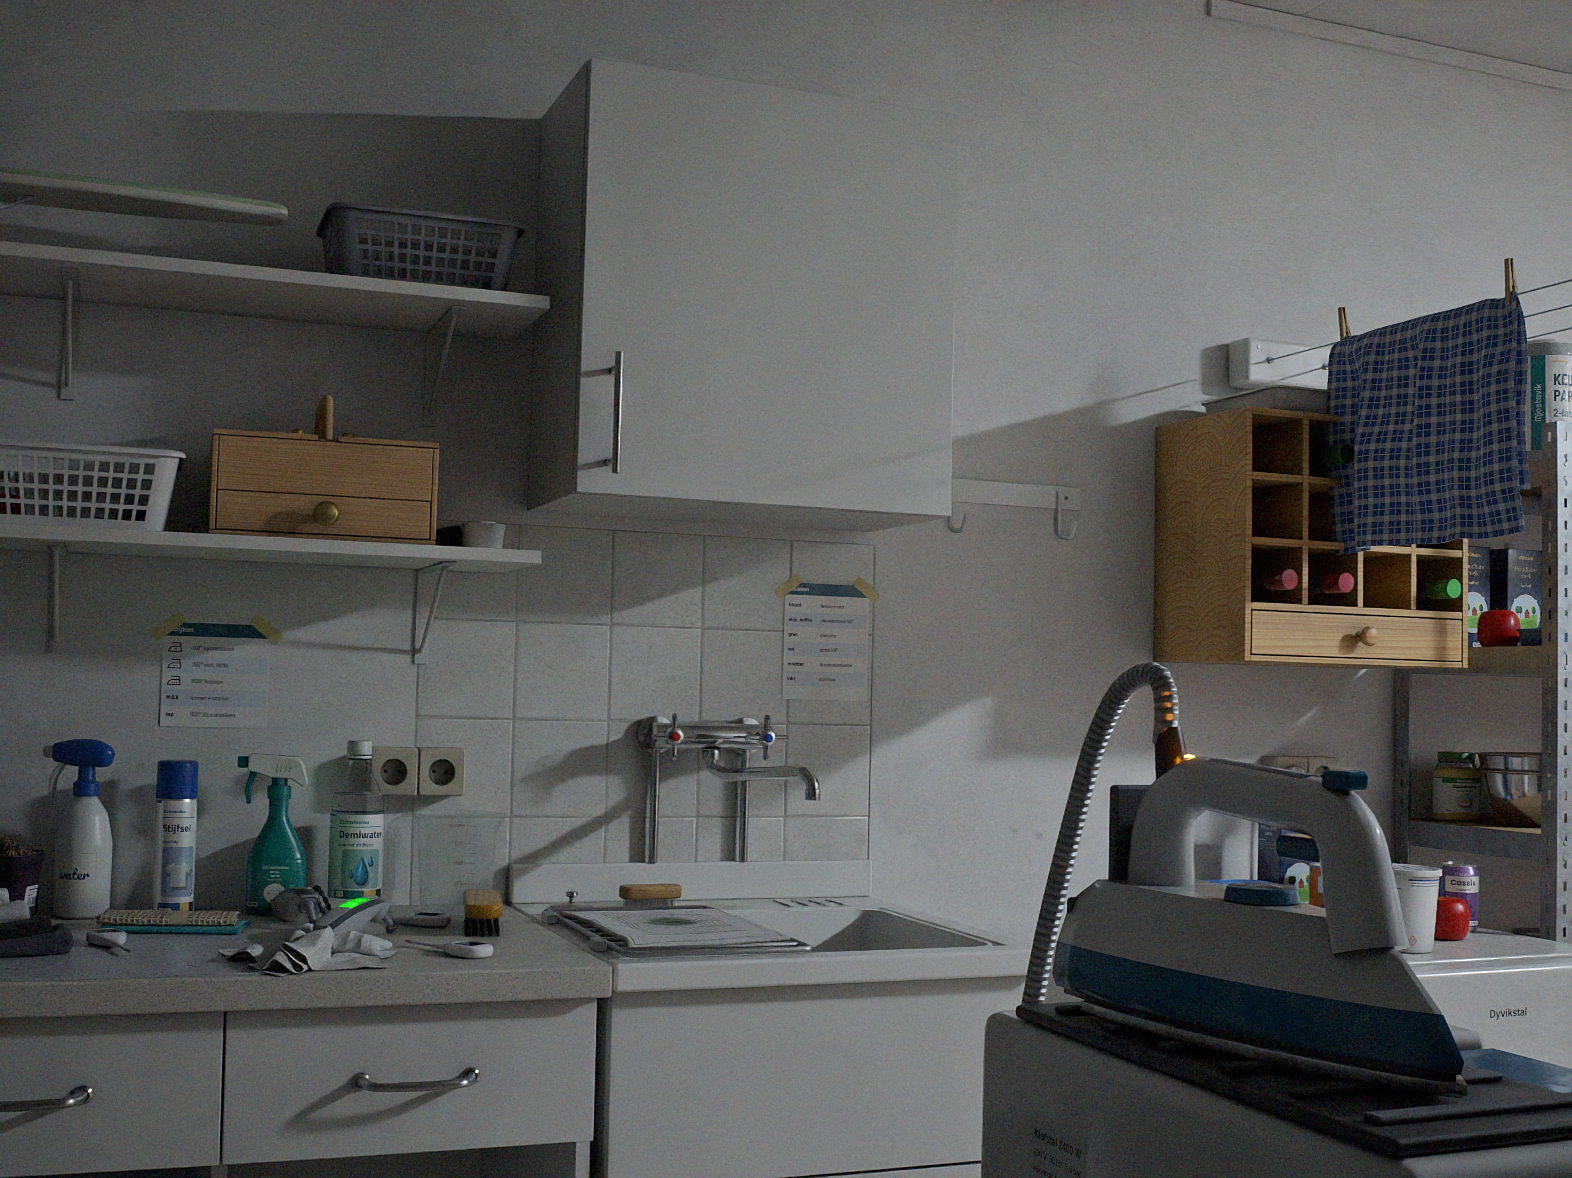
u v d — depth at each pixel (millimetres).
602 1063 2133
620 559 2734
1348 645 2908
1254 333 3193
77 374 2453
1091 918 998
